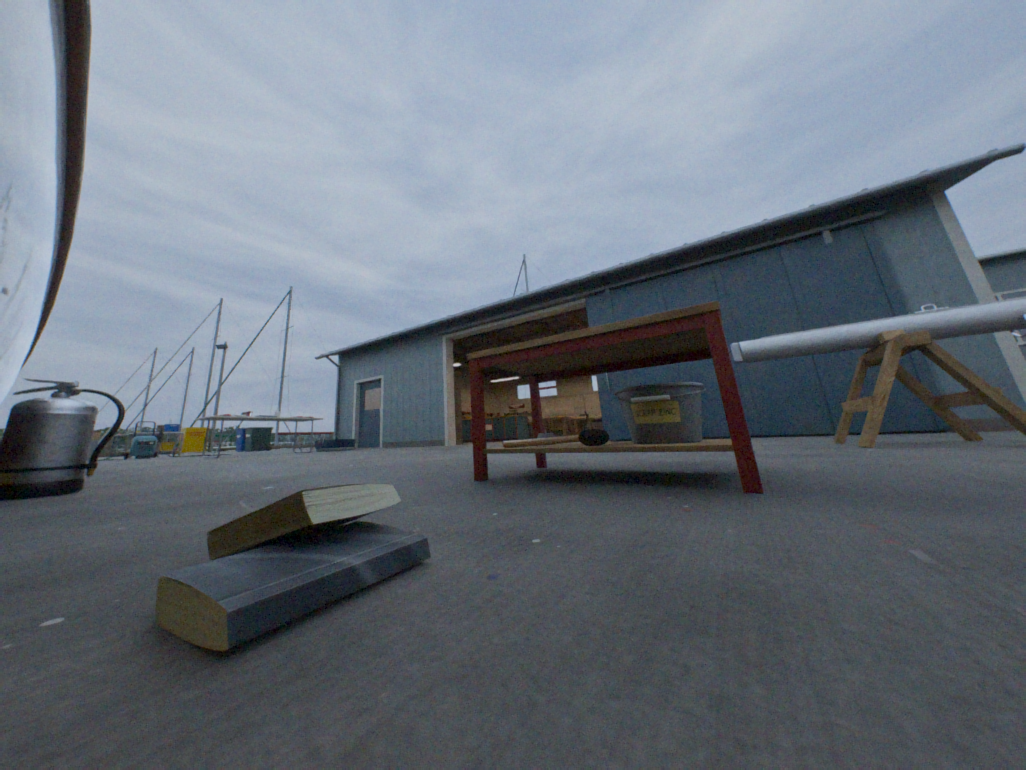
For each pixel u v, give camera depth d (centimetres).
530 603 25.7
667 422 85.9
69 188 124.1
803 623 21.7
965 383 154.1
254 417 492.7
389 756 13.7
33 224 102.6
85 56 85.5
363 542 32.9
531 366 124.1
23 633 24.3
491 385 1410.7
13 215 88.5
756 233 415.6
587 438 88.1
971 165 296.3
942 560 30.4
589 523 47.8
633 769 12.7
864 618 21.9
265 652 20.9
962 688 15.9
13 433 103.2
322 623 24.0
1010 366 291.9
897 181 319.0
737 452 66.7
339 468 172.5
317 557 28.9
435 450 394.8
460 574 31.7
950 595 24.3
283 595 23.4
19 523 64.4
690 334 90.7
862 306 344.8
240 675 18.9
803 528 41.4
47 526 60.7
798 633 20.6
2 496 98.7
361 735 14.7
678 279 447.6
